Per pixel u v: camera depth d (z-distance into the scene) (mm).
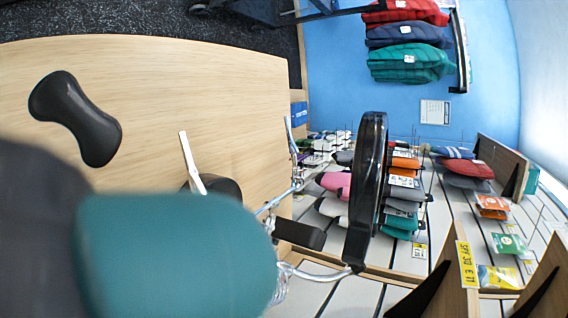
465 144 1194
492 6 669
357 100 1963
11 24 423
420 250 376
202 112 253
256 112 332
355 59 1861
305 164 1016
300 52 2222
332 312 295
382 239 463
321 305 318
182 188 235
